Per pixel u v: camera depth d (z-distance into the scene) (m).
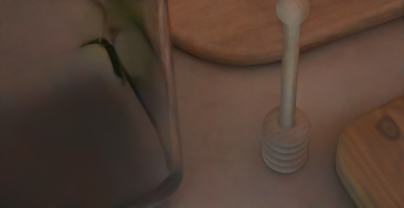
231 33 0.480
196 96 0.473
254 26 0.482
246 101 0.471
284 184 0.445
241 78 0.478
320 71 0.480
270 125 0.432
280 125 0.431
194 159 0.453
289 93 0.408
